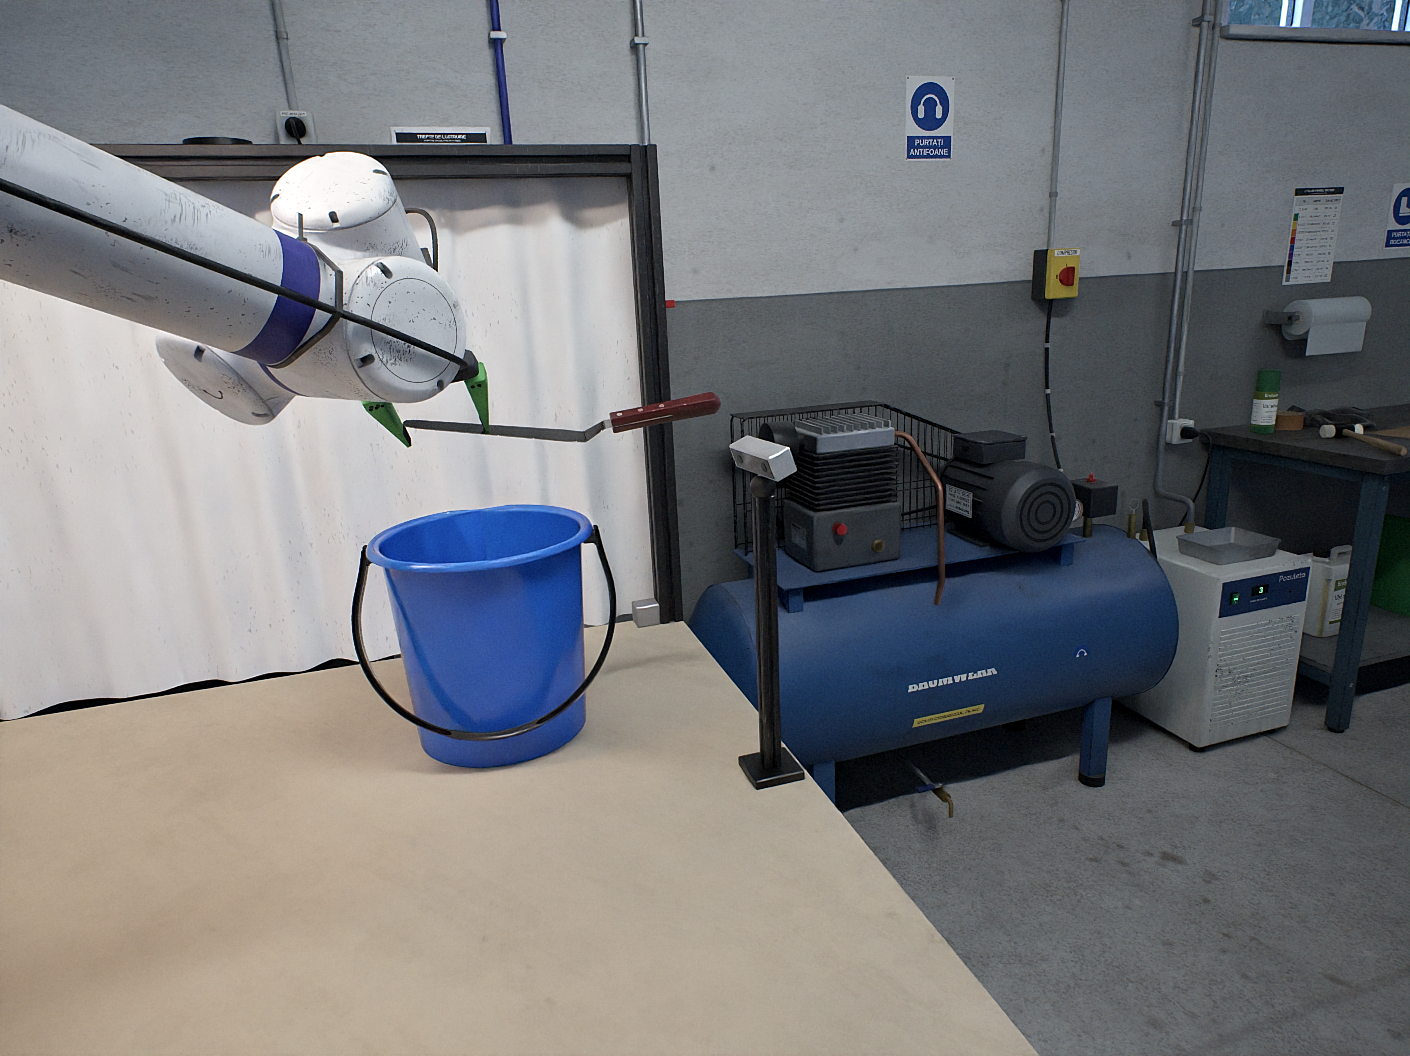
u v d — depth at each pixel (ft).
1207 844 7.232
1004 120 8.064
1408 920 6.341
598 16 6.768
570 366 4.517
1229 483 9.693
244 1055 2.231
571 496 4.720
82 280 1.582
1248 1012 5.632
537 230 4.352
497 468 4.618
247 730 3.901
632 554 4.942
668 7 6.913
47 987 2.491
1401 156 9.673
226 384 2.193
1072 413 9.111
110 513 4.075
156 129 6.059
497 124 6.724
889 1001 2.292
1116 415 9.300
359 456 4.345
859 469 6.922
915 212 8.003
